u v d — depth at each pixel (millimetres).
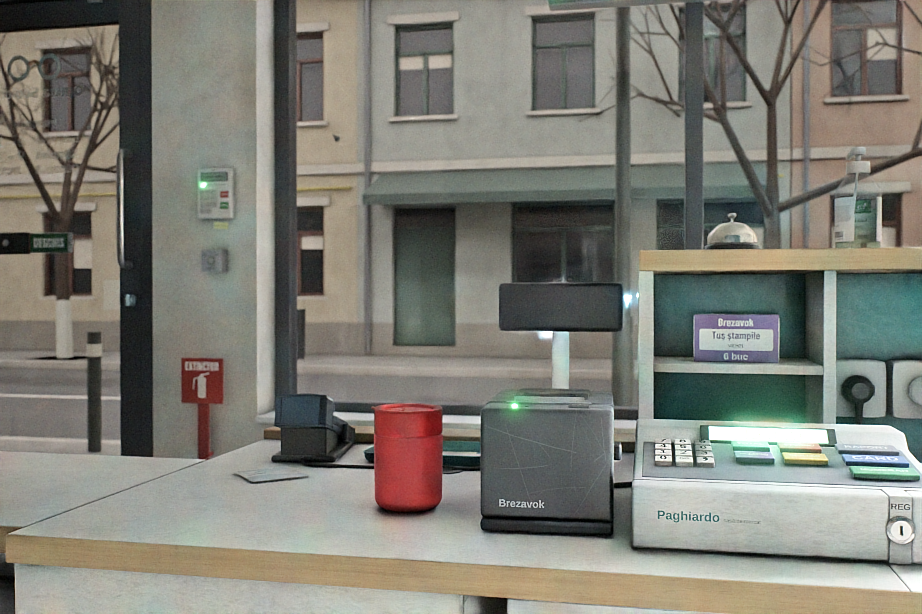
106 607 961
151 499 1137
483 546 923
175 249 3046
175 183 3044
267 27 3063
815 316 1326
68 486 1214
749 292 1434
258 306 2997
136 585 954
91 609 965
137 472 1310
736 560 874
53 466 1356
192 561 927
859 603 793
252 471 1291
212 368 2971
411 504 1058
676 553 898
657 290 1463
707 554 895
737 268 1264
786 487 895
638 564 861
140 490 1189
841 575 827
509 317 1395
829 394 1259
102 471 1318
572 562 868
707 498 893
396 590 894
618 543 934
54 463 1381
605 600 839
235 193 2999
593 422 954
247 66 2985
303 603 915
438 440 1078
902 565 858
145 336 3088
